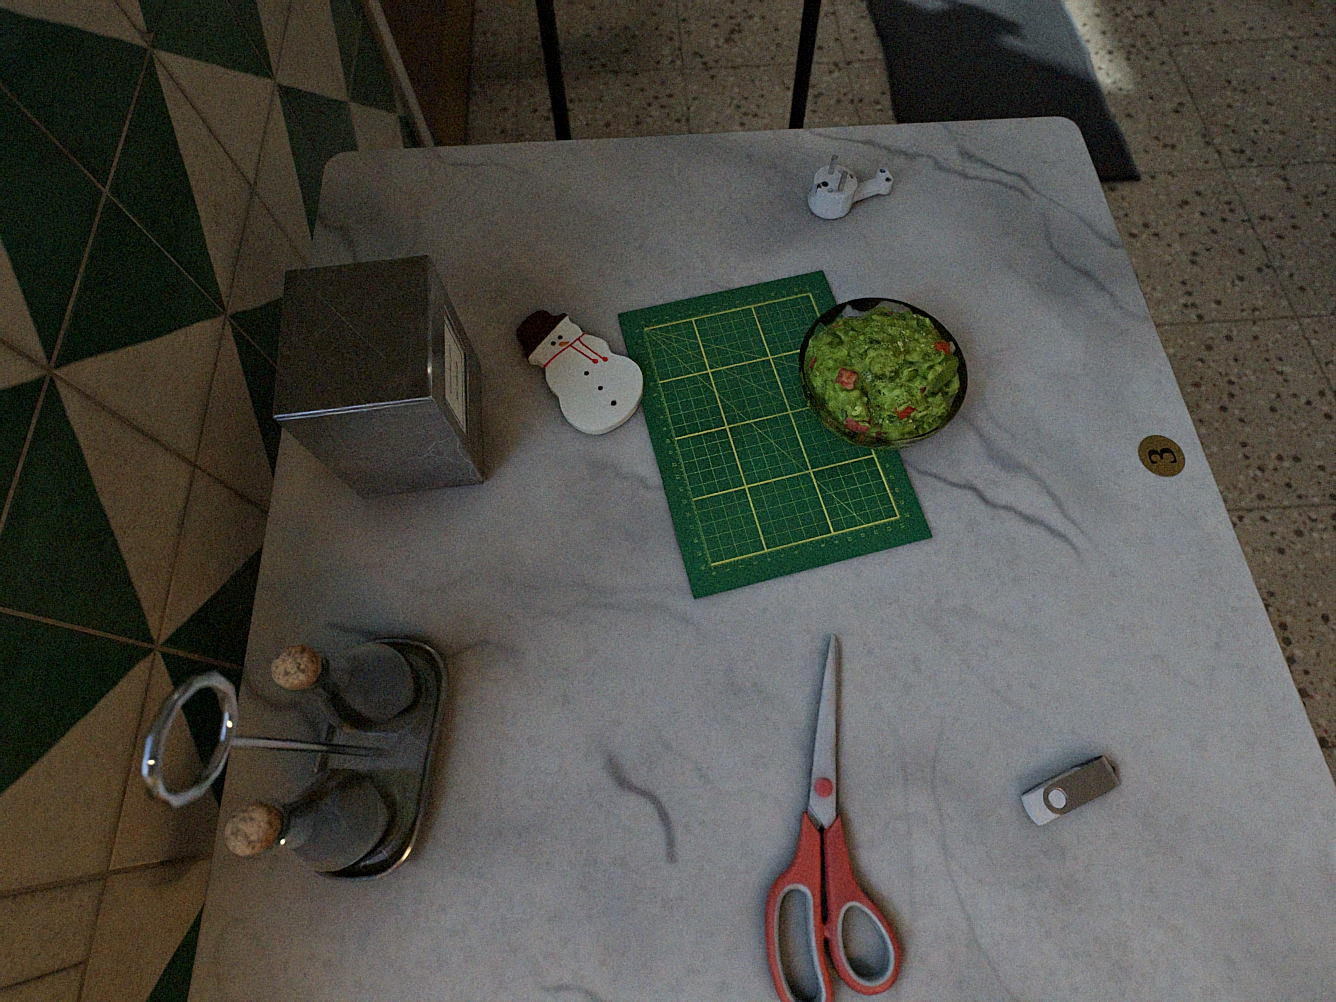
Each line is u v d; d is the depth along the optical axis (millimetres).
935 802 449
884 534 514
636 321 584
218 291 650
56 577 459
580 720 468
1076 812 447
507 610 496
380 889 430
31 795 433
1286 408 1391
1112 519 521
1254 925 424
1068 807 437
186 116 620
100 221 515
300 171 822
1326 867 436
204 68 650
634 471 536
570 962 416
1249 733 465
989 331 584
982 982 413
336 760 454
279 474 535
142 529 536
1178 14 1826
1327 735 1162
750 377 563
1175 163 1634
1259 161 1636
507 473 535
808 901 420
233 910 426
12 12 454
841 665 481
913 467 537
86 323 496
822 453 538
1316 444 1362
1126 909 427
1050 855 438
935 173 649
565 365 560
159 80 588
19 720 428
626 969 415
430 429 445
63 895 451
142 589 533
